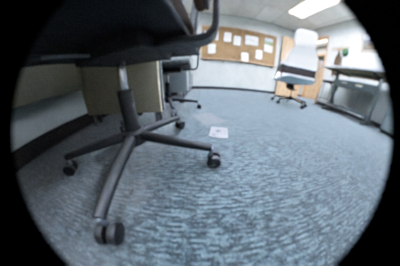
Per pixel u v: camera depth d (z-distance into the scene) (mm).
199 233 184
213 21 176
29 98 212
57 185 209
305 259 101
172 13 120
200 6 277
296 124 777
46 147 351
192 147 346
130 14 103
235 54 2899
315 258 94
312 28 1873
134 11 99
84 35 114
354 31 865
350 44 1085
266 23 2391
